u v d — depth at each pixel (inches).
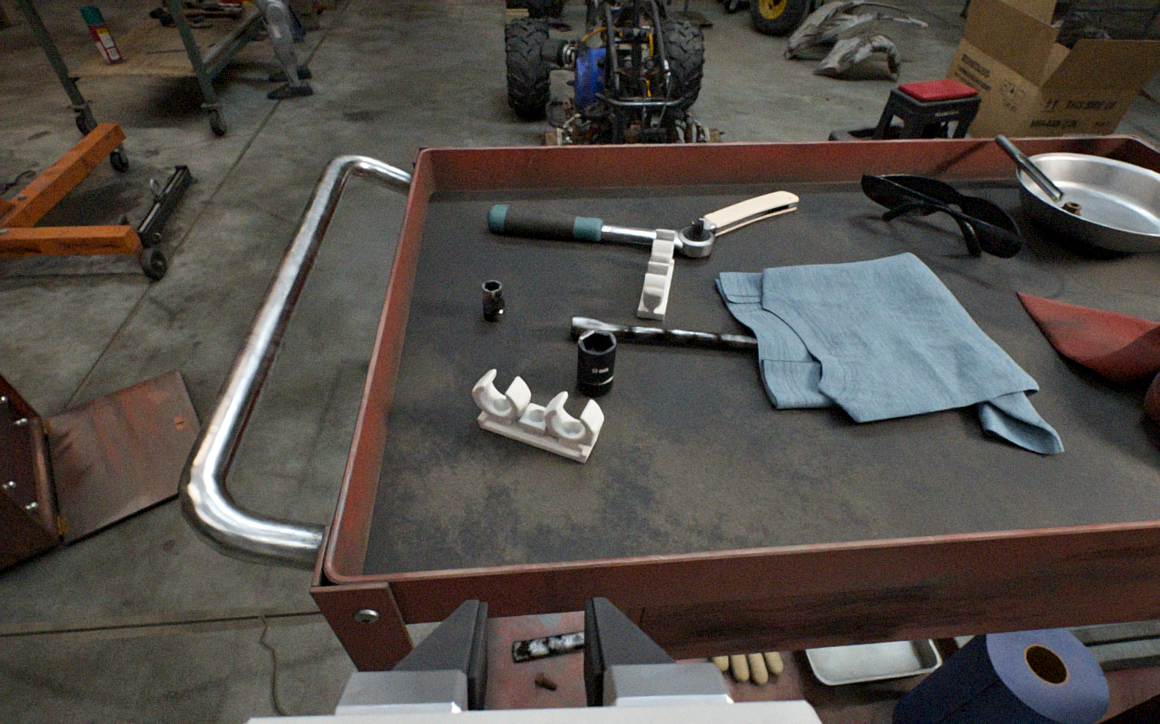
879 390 15.46
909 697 33.35
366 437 13.03
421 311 18.13
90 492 49.69
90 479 50.60
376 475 13.71
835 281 18.88
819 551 10.88
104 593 44.35
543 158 22.90
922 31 153.74
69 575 45.28
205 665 40.93
